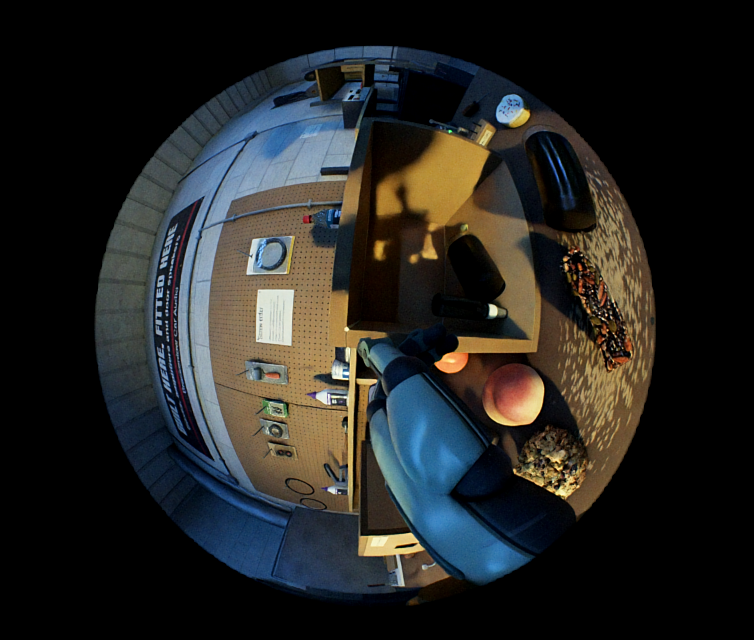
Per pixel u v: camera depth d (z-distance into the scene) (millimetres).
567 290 95
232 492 635
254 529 575
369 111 408
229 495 580
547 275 122
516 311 167
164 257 542
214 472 697
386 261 384
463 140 116
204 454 674
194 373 635
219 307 601
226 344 615
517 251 156
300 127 539
